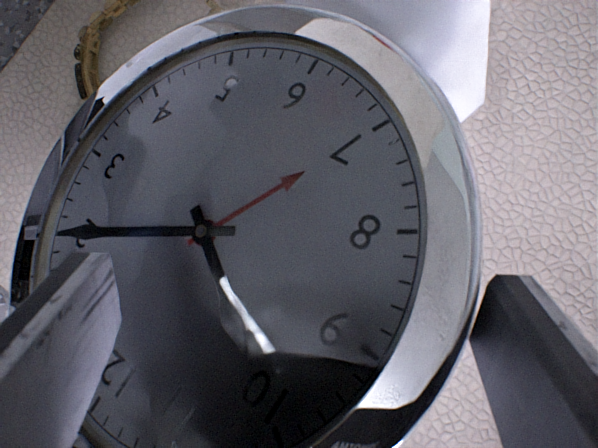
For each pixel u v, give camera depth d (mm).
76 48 174
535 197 156
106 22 176
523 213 156
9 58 188
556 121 158
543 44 162
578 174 155
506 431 83
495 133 160
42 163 177
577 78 159
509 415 82
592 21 161
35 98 181
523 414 77
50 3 189
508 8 164
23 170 178
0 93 183
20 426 66
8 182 178
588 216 154
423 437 152
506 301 87
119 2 172
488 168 159
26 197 176
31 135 179
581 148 156
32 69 182
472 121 161
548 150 157
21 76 182
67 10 184
